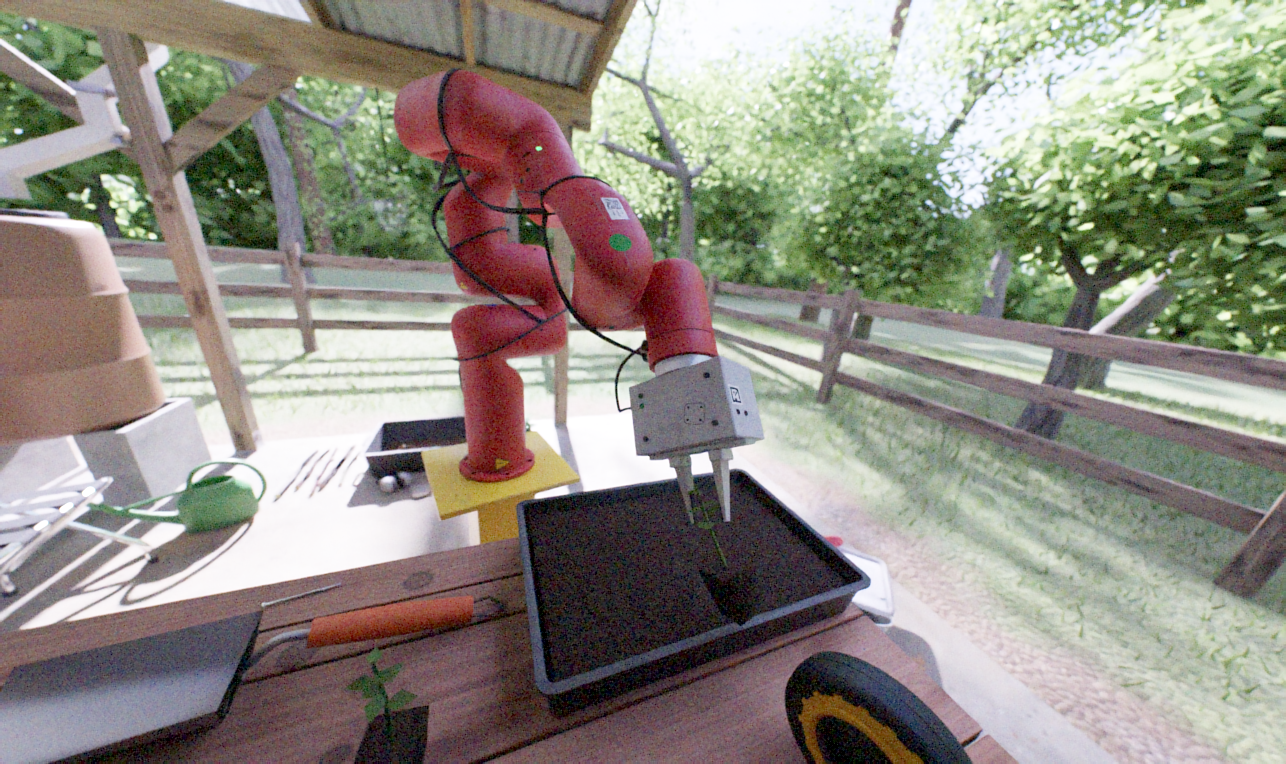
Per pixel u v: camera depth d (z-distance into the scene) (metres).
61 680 0.284
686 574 0.421
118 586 1.269
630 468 2.248
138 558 1.380
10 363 1.308
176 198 1.660
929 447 2.896
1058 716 1.108
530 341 0.596
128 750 0.274
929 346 7.125
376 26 1.833
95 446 1.501
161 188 1.634
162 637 0.311
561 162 0.423
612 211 0.355
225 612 0.379
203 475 1.869
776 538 0.487
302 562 1.420
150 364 1.678
